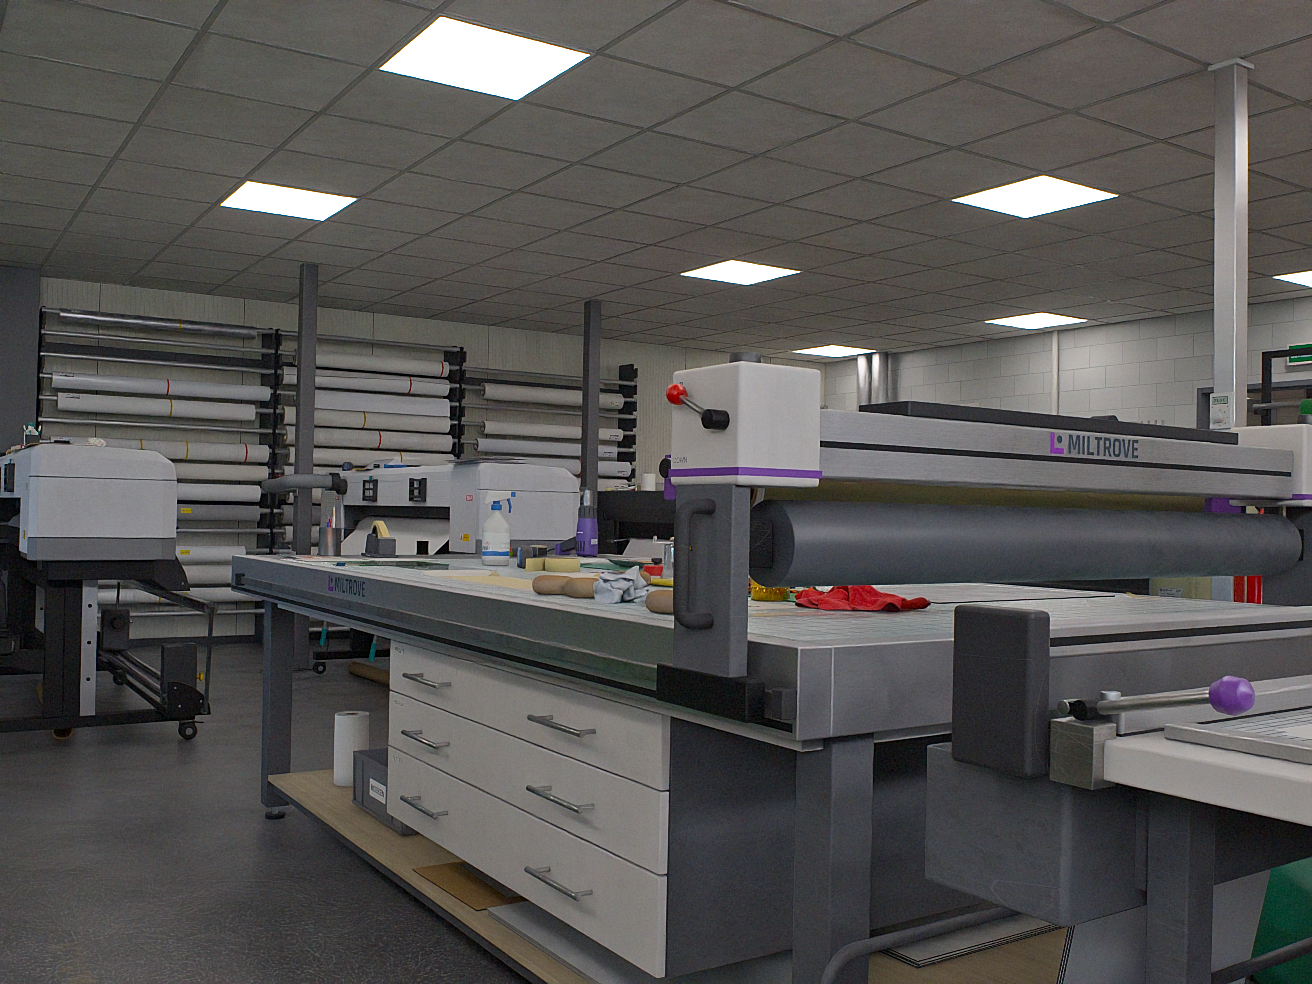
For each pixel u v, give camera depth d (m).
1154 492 2.179
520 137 5.115
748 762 2.058
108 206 6.410
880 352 11.519
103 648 6.789
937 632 1.818
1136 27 3.815
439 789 2.718
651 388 11.301
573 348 10.838
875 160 5.339
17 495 5.201
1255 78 4.220
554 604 2.214
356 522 7.990
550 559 3.394
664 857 1.964
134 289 8.785
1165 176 5.466
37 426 8.288
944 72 4.246
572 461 10.477
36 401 8.390
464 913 2.679
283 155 5.430
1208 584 4.427
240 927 2.989
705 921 2.007
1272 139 4.887
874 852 2.221
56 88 4.573
